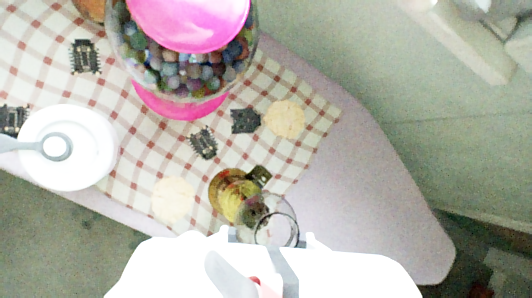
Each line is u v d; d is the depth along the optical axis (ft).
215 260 0.397
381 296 0.615
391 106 1.964
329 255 0.754
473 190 2.598
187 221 1.539
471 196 2.767
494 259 5.733
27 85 1.325
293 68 1.639
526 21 1.030
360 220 1.802
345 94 1.728
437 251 1.963
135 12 0.650
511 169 1.906
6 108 1.303
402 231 1.884
